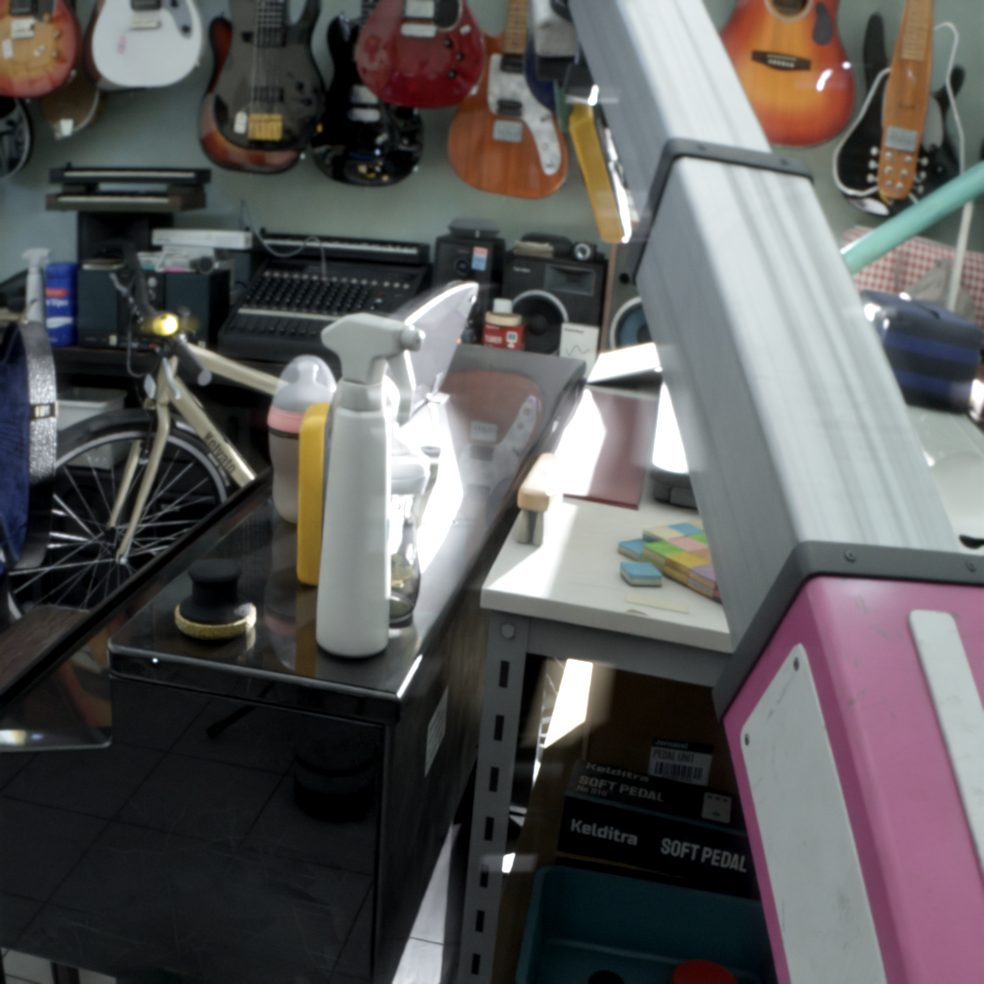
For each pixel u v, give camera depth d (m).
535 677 2.369
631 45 0.620
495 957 1.475
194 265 2.836
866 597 0.428
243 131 2.723
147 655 0.898
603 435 1.538
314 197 3.080
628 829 1.507
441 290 1.443
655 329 0.592
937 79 2.585
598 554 1.132
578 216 2.964
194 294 2.792
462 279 2.878
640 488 1.333
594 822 1.516
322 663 0.903
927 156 2.551
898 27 2.550
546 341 2.953
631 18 0.625
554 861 1.666
